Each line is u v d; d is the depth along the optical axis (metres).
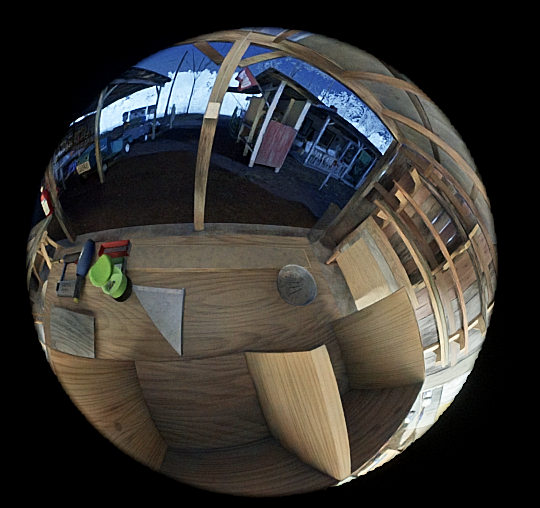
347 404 0.242
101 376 0.076
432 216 0.739
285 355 0.147
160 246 0.407
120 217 1.227
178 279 0.395
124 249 0.360
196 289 0.399
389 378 0.212
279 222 2.016
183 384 0.238
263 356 0.211
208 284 0.420
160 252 0.397
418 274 0.981
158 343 0.280
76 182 1.049
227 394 0.258
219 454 0.109
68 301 0.161
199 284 0.410
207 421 0.193
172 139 3.194
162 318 0.312
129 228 1.208
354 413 0.182
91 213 1.043
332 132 5.726
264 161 2.821
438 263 0.726
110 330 0.228
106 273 0.208
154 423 0.127
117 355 0.203
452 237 0.518
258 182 2.519
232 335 0.363
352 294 1.658
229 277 0.455
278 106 2.652
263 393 0.227
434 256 0.776
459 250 0.407
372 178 1.322
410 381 0.143
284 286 0.486
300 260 0.564
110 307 0.261
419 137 0.402
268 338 0.387
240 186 2.263
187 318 0.347
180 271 0.406
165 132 3.791
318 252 1.928
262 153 2.634
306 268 0.563
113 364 0.129
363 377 0.298
